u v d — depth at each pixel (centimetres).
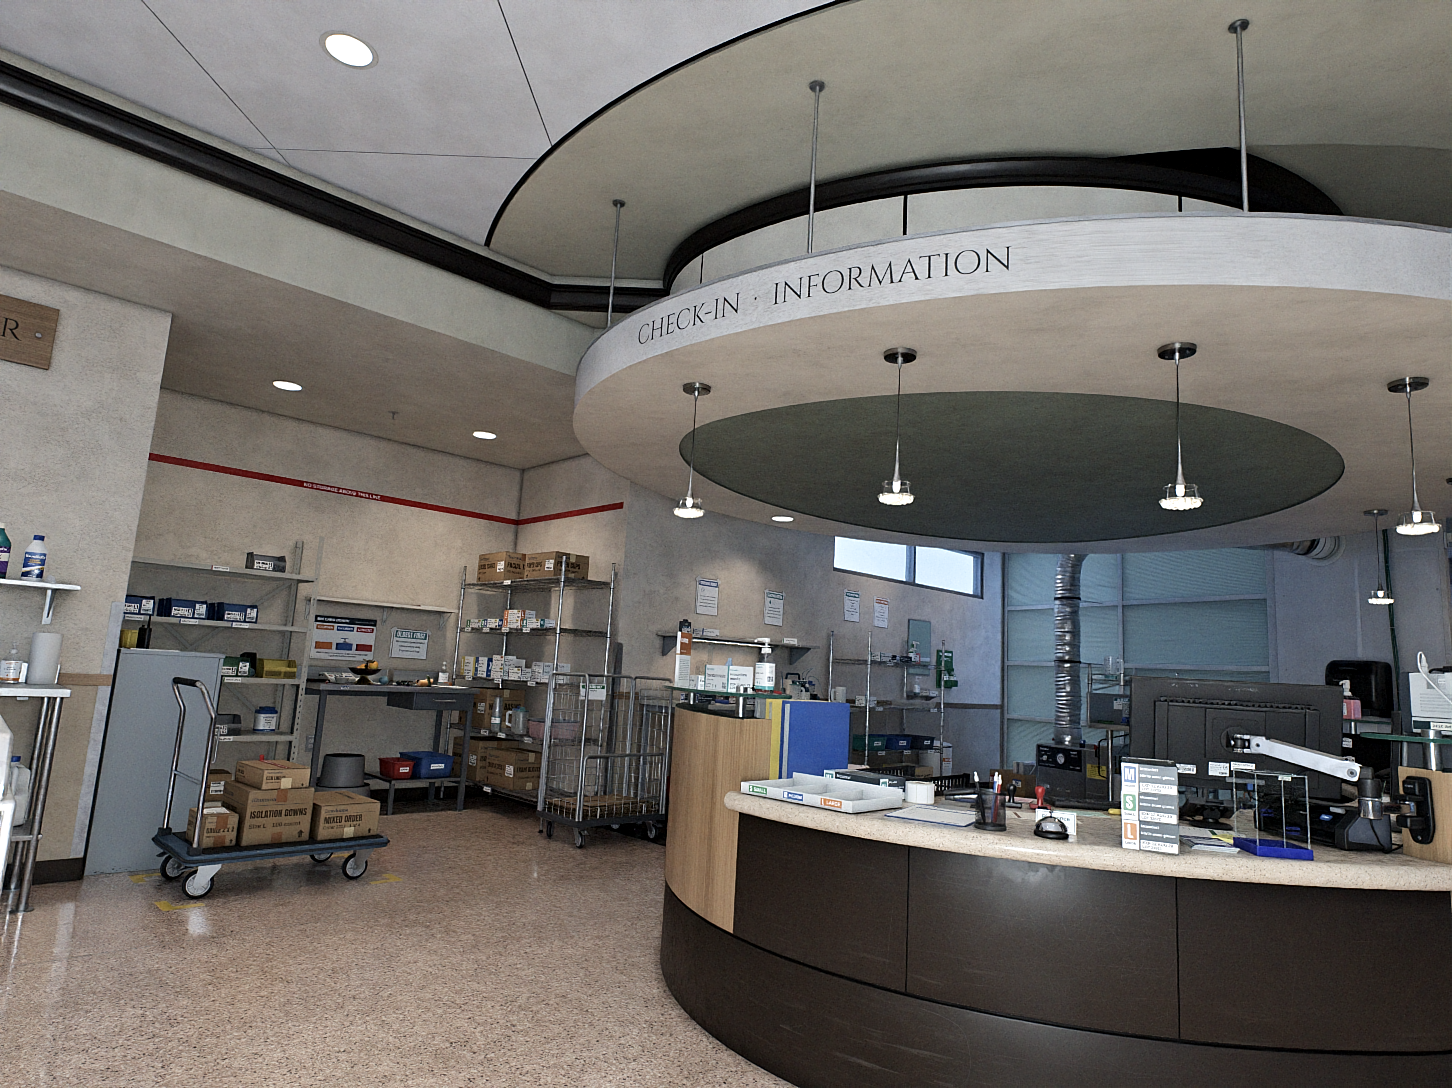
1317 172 388.6
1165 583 833.5
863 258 291.1
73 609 408.4
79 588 391.2
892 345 318.9
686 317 332.8
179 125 372.9
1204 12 281.2
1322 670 696.3
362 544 661.9
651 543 653.1
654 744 640.9
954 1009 219.7
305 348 486.1
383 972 307.9
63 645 404.8
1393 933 209.0
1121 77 312.9
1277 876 203.4
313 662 631.3
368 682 611.2
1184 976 206.8
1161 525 628.9
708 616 687.8
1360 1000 205.6
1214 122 334.3
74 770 404.1
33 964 296.5
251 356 504.8
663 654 650.9
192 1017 261.9
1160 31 290.3
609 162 384.1
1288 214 259.4
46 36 324.7
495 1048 252.8
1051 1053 210.4
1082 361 323.7
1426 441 395.1
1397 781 257.8
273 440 623.5
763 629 730.0
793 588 759.9
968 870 223.1
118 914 355.3
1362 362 309.5
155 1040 245.4
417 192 419.0
